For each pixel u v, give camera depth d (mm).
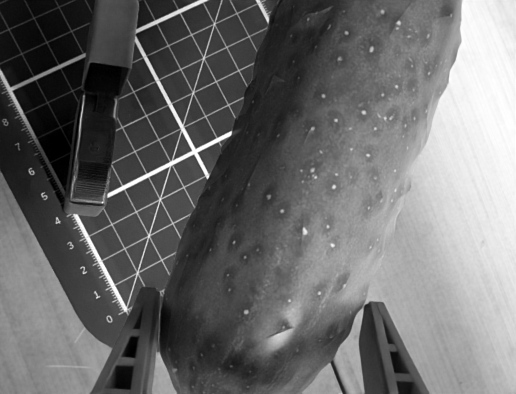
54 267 350
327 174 227
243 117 247
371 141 231
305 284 224
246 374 224
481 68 402
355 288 237
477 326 389
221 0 375
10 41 355
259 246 224
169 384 358
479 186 396
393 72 234
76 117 336
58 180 354
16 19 356
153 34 367
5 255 350
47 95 356
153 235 359
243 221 229
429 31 238
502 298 393
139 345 226
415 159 248
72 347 352
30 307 350
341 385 377
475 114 399
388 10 235
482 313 390
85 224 354
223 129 370
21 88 354
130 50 292
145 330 231
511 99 404
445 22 242
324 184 226
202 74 370
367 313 247
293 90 236
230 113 371
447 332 386
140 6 367
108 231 356
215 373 226
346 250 229
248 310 222
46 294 352
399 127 235
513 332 393
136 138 362
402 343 235
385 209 237
